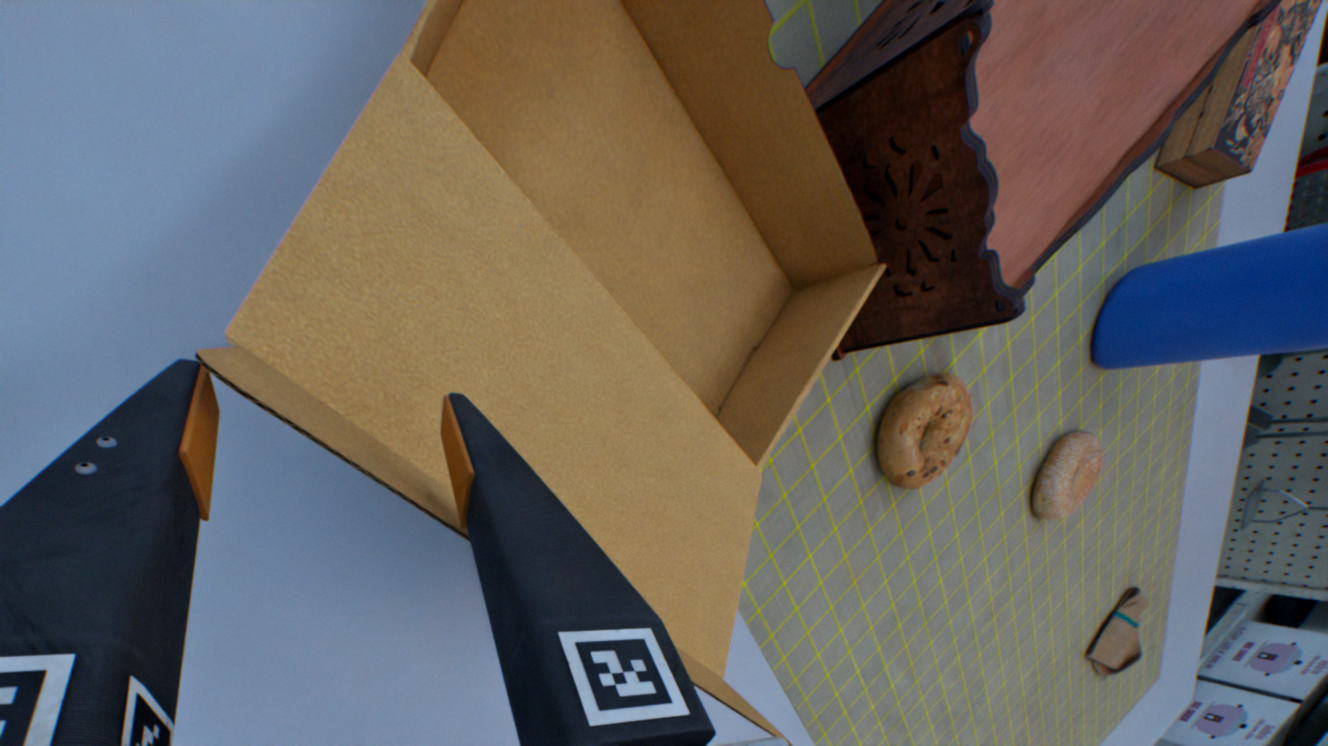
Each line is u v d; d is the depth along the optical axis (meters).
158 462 0.082
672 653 0.084
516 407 0.190
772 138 0.261
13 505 0.070
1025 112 0.247
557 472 0.200
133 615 0.065
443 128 0.178
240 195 0.212
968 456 0.476
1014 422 0.487
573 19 0.236
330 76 0.211
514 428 0.188
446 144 0.178
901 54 0.228
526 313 0.196
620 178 0.267
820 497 0.413
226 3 0.192
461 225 0.180
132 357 0.215
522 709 0.084
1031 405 0.489
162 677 0.071
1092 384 0.520
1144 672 0.896
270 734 0.294
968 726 0.674
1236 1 0.281
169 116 0.196
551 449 0.199
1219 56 0.286
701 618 0.252
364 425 0.154
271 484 0.252
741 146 0.272
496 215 0.190
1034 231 0.277
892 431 0.398
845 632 0.490
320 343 0.147
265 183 0.214
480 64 0.228
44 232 0.193
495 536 0.094
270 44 0.201
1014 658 0.662
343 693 0.304
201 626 0.260
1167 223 0.480
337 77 0.212
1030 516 0.558
